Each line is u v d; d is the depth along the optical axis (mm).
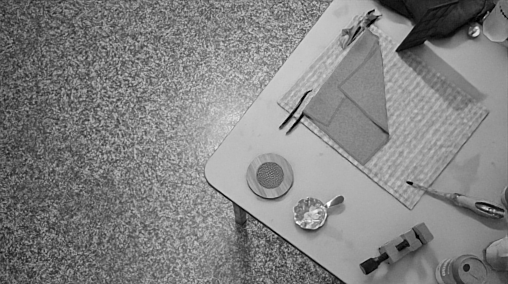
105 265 1764
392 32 1178
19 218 1804
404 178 1083
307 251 1047
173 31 1998
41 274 1755
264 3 2033
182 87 1937
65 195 1827
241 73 1954
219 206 1820
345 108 1123
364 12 1167
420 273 1037
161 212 1813
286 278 1757
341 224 1062
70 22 2005
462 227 1062
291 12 2023
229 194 1077
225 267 1765
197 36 1993
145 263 1767
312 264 1769
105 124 1897
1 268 1759
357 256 1046
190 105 1919
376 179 1083
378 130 1110
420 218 1067
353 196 1078
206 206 1820
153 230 1796
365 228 1060
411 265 1042
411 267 1040
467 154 1103
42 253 1773
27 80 1941
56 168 1852
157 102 1921
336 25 1182
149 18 2012
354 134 1108
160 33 1996
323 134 1109
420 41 1142
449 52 1166
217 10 2023
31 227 1796
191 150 1873
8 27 1998
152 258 1771
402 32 1178
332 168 1093
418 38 1123
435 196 1079
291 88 1136
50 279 1750
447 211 1071
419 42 1146
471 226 1063
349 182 1086
